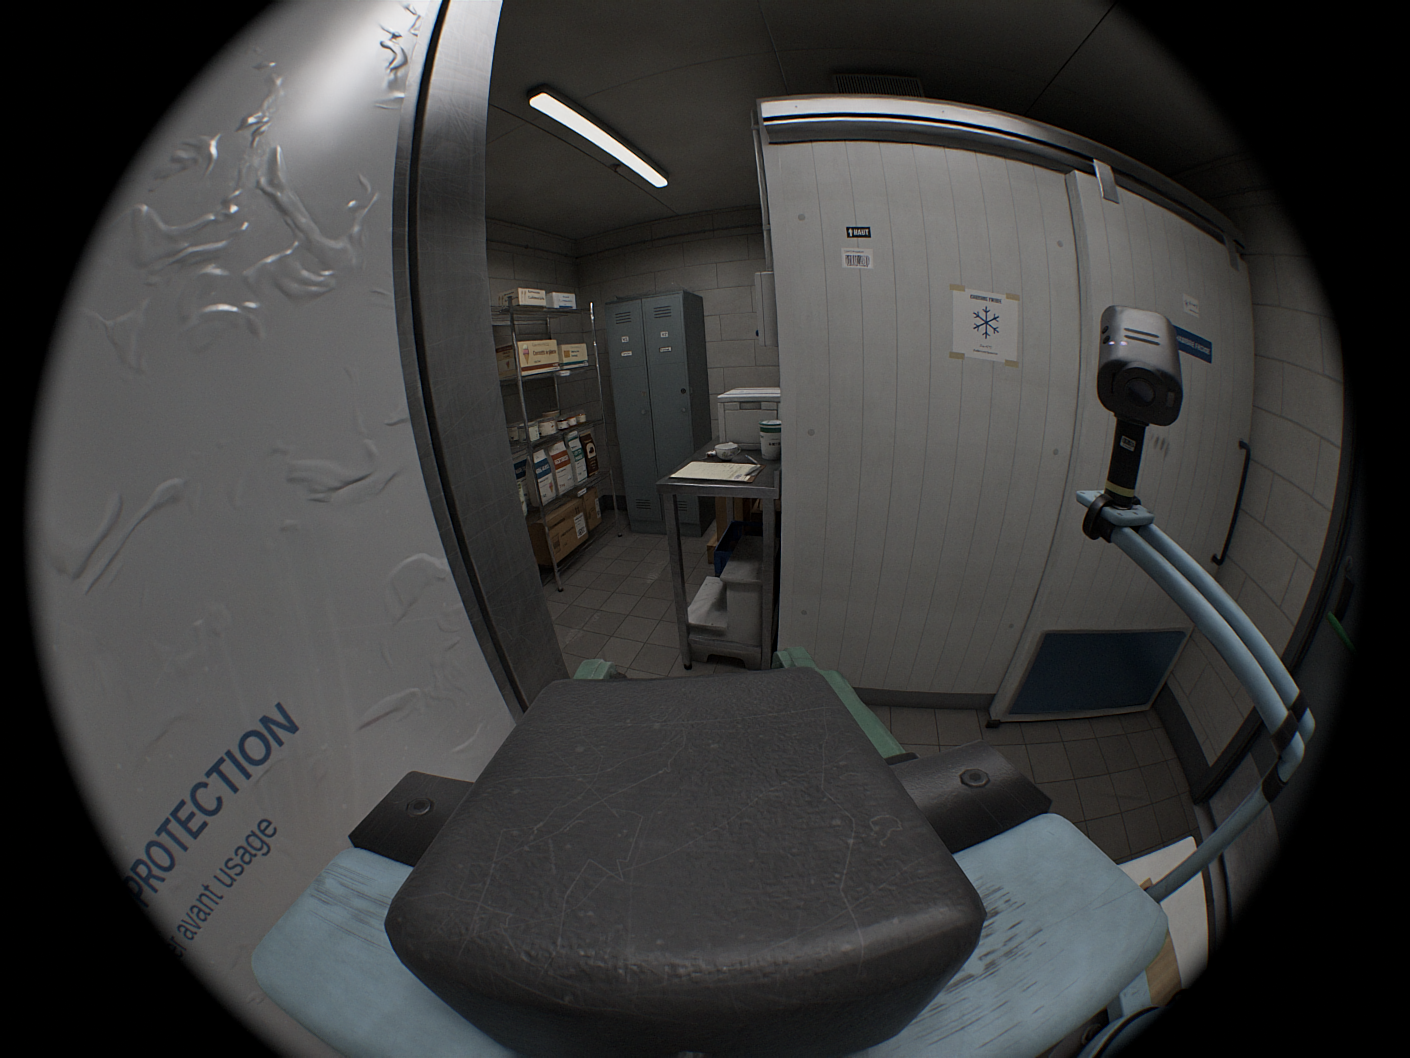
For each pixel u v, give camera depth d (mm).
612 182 1856
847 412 1135
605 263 2926
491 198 1706
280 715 91
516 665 240
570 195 1943
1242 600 517
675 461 2954
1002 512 1075
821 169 849
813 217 925
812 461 1229
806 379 1135
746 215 2466
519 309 1947
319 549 117
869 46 608
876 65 709
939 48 504
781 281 1036
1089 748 988
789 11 500
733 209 2471
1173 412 123
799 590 1423
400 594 157
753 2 473
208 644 66
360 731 128
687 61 797
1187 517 707
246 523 85
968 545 1156
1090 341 717
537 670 261
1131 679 975
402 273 133
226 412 72
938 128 629
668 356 2652
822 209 906
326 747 109
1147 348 125
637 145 1439
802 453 1229
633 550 3045
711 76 898
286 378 94
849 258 947
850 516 1258
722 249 2633
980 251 801
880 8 399
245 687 79
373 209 106
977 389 971
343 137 72
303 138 54
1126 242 514
